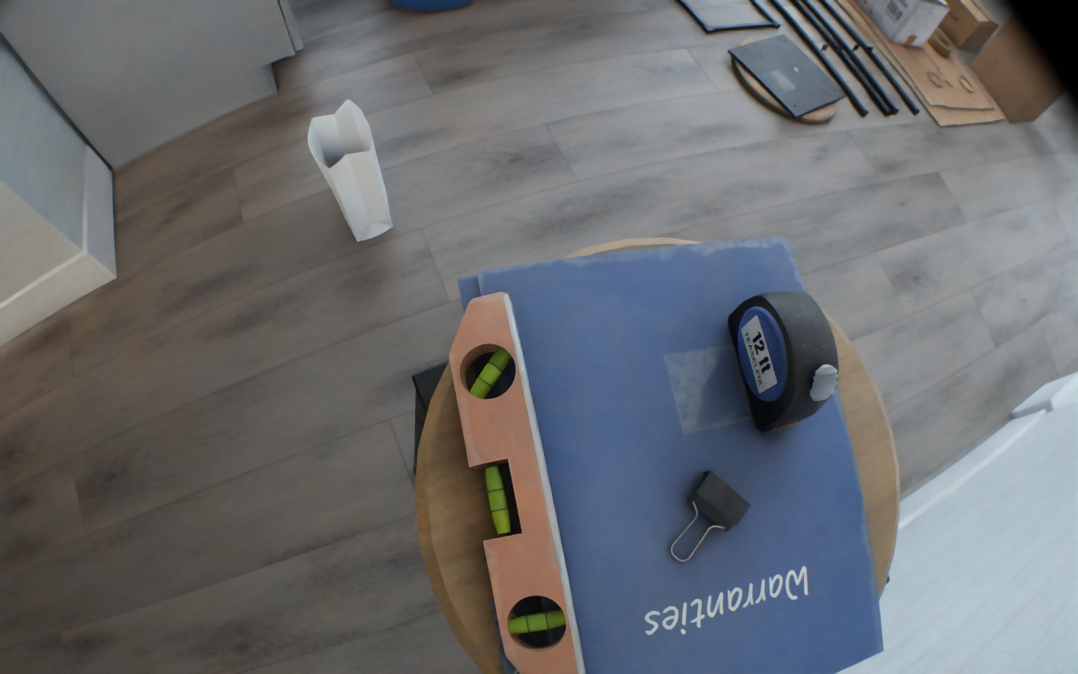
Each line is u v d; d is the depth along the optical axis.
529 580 0.308
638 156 1.234
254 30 1.040
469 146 1.229
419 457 0.347
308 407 1.103
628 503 0.334
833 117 1.297
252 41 1.069
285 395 1.107
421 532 0.338
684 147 1.245
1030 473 0.727
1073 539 0.426
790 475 0.338
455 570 0.330
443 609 0.330
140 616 1.009
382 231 1.177
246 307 1.143
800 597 0.323
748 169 1.239
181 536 1.046
